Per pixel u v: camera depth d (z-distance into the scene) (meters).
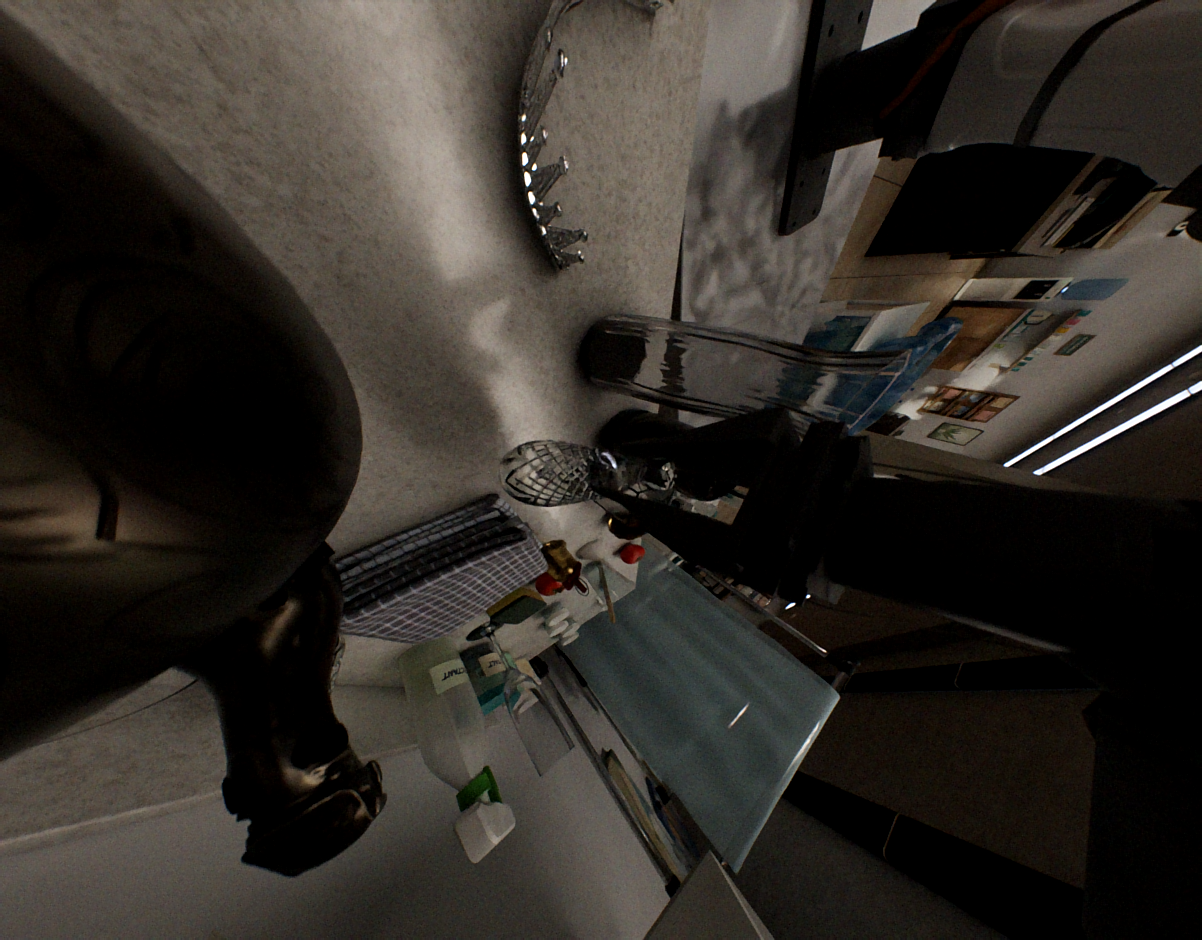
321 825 0.063
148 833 0.176
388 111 0.116
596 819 0.849
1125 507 0.063
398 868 0.286
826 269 0.454
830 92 0.244
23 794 0.142
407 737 0.389
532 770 0.697
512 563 0.296
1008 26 0.164
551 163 0.154
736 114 0.232
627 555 0.591
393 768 0.359
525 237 0.168
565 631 0.694
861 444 0.091
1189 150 0.126
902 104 0.222
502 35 0.119
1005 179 1.469
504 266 0.172
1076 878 0.862
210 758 0.208
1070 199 1.465
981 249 1.632
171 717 0.205
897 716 1.906
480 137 0.134
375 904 0.250
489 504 0.278
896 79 0.223
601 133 0.158
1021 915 0.840
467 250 0.157
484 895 0.350
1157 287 3.326
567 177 0.162
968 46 0.178
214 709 0.229
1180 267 3.182
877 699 2.194
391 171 0.126
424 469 0.228
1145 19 0.128
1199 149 0.124
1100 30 0.137
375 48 0.106
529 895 0.414
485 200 0.149
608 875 0.673
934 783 1.384
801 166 0.290
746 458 0.119
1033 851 0.970
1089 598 0.059
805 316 0.514
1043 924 0.800
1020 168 1.426
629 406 0.324
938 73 0.198
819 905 1.310
